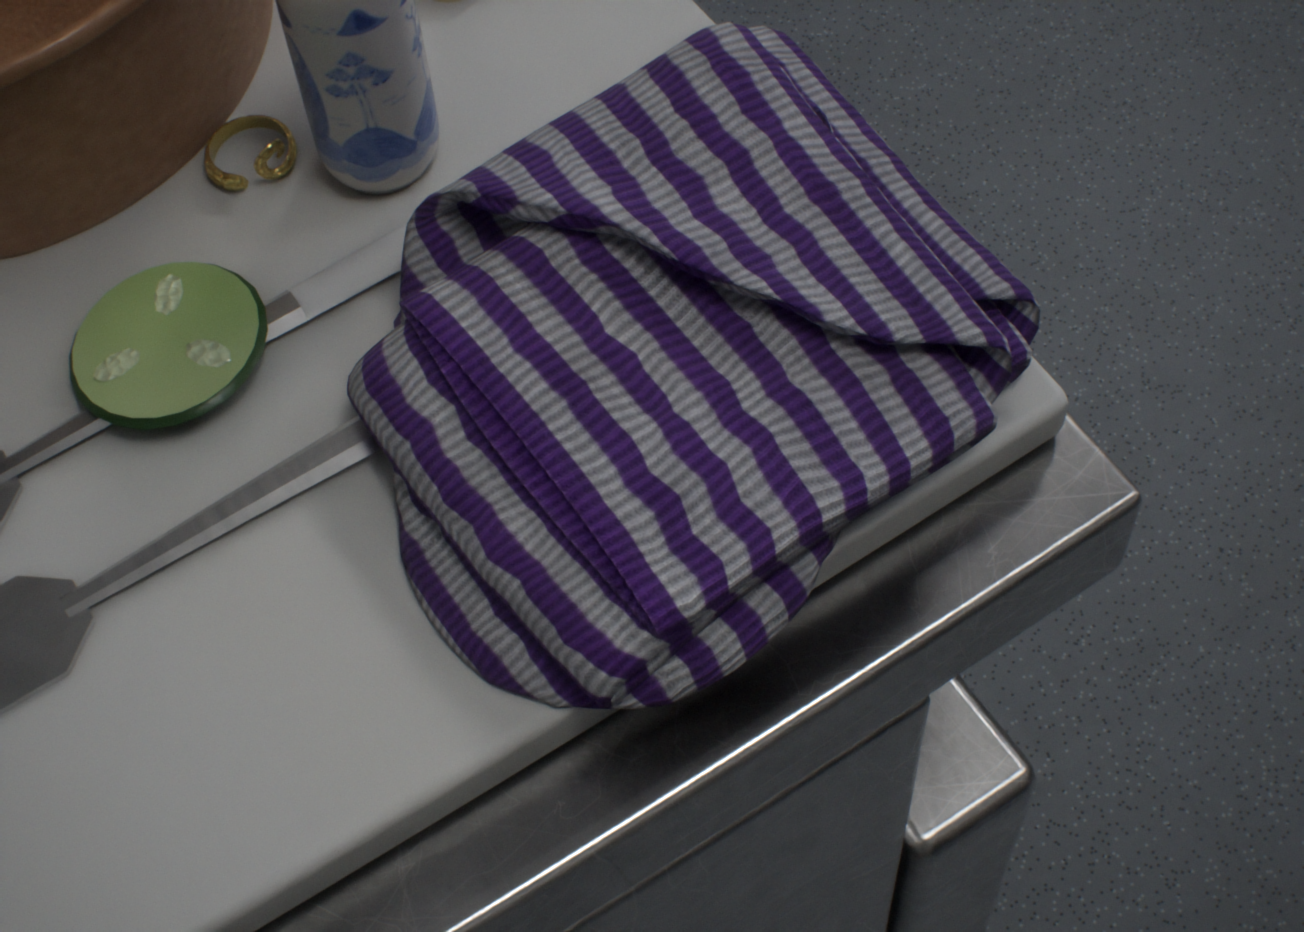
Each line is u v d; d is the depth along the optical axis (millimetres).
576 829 350
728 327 356
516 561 343
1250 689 1279
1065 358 1423
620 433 347
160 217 410
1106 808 1243
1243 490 1357
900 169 388
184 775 344
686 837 368
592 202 361
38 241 405
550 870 346
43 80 365
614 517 340
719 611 341
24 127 373
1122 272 1460
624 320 358
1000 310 379
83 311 399
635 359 354
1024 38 1588
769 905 435
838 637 366
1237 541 1337
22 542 371
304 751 345
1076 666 1296
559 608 338
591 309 359
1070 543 374
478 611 351
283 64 431
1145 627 1308
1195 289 1449
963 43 1588
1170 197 1495
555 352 356
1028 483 381
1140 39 1582
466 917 342
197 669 355
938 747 509
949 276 362
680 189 363
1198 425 1387
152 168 408
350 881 347
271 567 365
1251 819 1231
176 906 331
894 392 352
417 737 345
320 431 380
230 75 415
